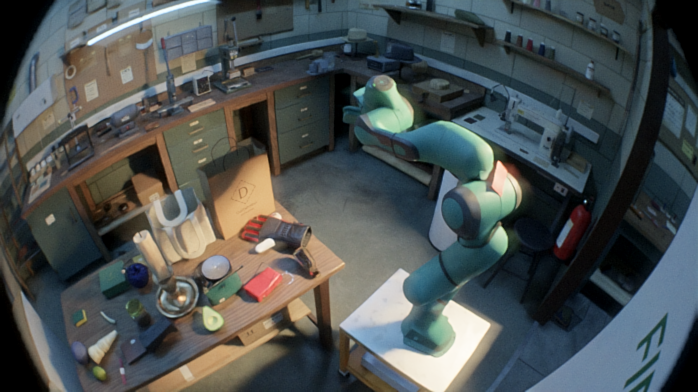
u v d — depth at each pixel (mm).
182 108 2012
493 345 1665
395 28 2782
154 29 1838
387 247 2297
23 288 1296
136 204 2151
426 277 844
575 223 1460
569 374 143
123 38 1645
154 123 1846
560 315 1762
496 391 1415
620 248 1872
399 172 3024
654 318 70
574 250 1602
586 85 1684
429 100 2233
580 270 1393
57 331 1264
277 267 1180
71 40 1134
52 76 1154
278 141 2729
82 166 1482
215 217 1249
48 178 1349
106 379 661
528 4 1623
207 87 2236
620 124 1567
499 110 2401
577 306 1818
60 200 1402
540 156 1902
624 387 59
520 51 1994
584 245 1332
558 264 2153
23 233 1390
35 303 1322
